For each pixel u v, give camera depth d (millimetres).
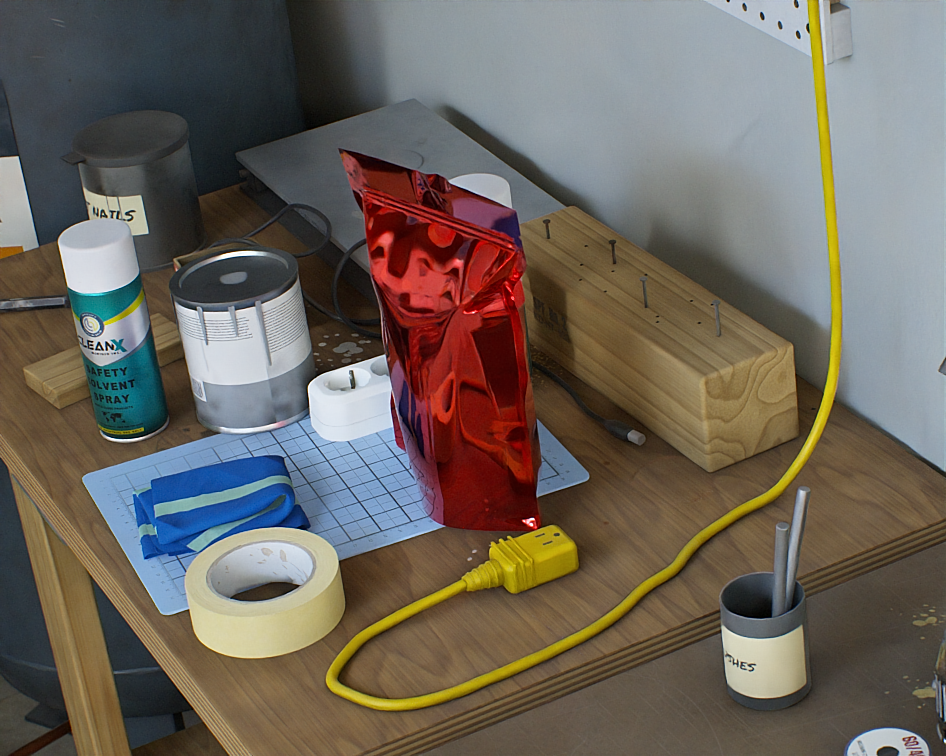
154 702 3079
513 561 2014
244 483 2163
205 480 2174
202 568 2032
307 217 2553
